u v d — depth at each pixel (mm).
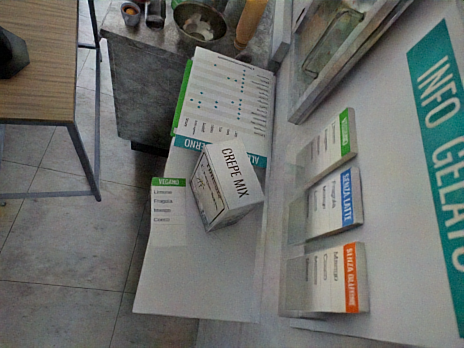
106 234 1615
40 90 927
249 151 946
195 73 987
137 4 1128
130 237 1651
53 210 1569
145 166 1832
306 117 781
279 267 751
